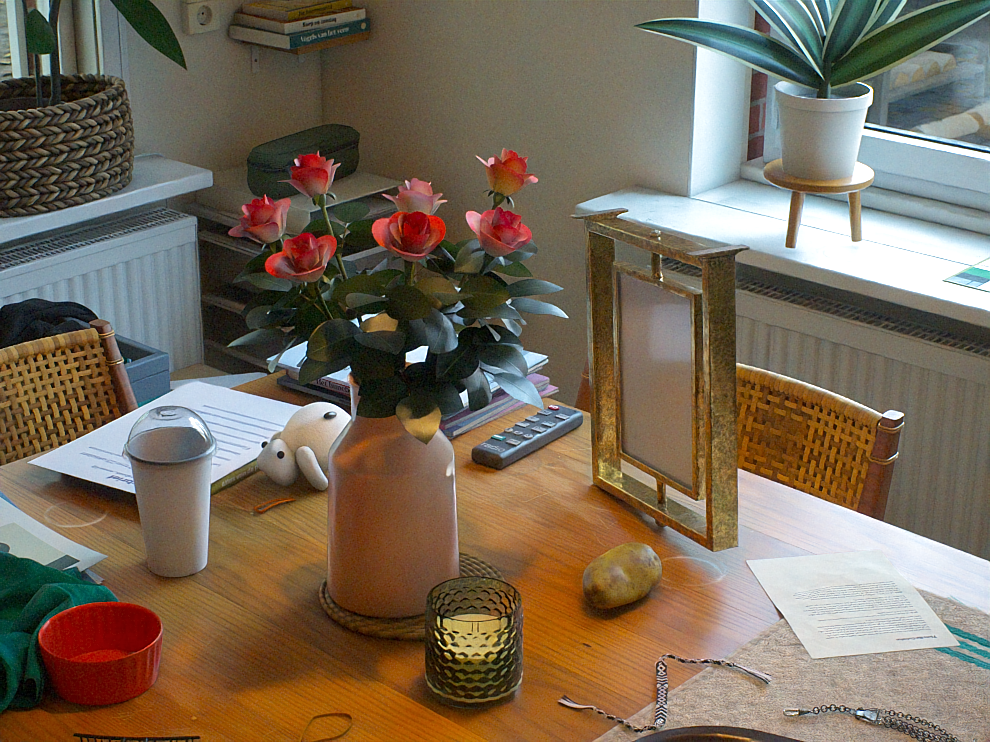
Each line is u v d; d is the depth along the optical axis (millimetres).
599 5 3527
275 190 3666
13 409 2445
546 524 2067
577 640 1836
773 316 3282
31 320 3301
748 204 3469
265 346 4167
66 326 3290
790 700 1729
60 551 1981
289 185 3684
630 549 1909
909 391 3140
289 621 1867
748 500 2125
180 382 3665
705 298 1873
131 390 2535
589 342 2112
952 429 3106
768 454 2375
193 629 1851
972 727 1689
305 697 1737
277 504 2105
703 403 1946
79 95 3595
